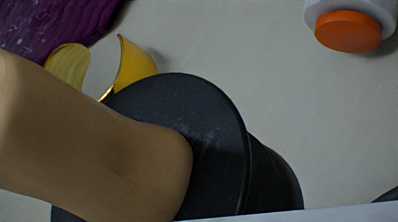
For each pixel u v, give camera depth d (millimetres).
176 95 305
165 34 658
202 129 294
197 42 639
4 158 246
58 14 704
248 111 596
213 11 641
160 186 283
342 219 60
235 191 279
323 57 578
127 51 620
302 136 567
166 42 655
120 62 614
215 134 291
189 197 288
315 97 571
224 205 280
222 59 622
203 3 648
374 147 537
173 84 307
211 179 286
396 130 533
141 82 315
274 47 601
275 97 588
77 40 687
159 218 286
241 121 288
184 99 303
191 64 635
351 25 521
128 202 277
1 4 748
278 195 304
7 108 241
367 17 521
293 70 587
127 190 275
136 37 673
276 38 603
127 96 317
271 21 610
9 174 251
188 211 286
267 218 62
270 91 591
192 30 645
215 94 296
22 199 681
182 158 287
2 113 241
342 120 555
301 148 564
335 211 62
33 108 247
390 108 540
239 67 612
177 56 645
